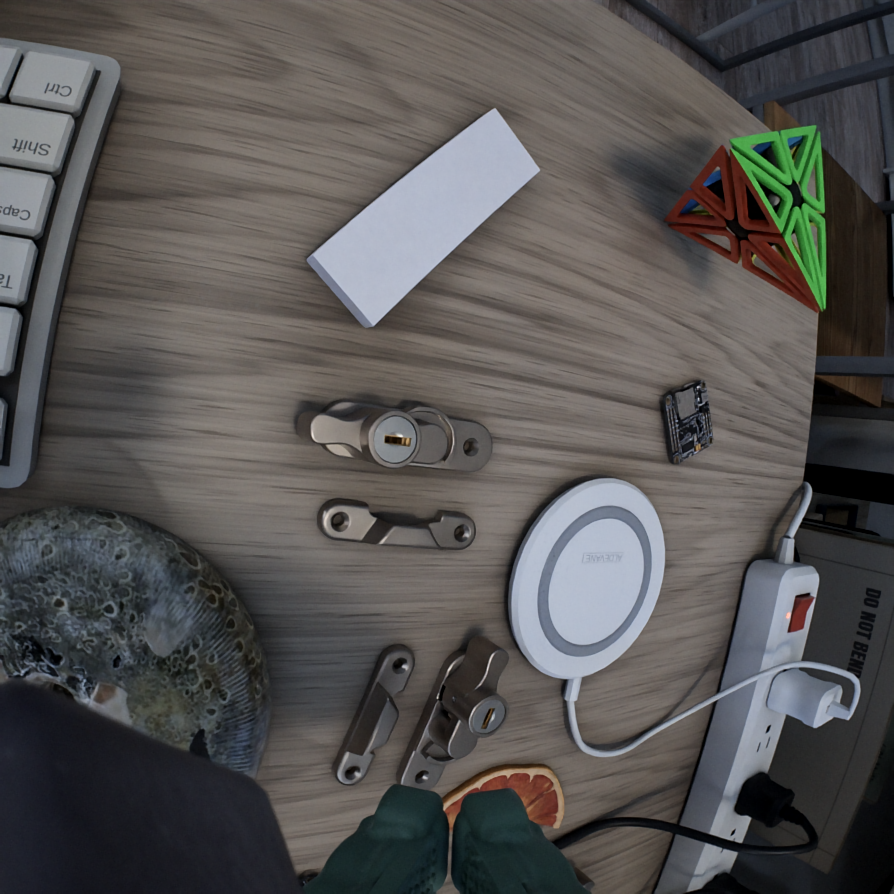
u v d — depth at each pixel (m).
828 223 0.863
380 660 0.220
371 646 0.219
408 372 0.217
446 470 0.228
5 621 0.140
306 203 0.192
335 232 0.198
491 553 0.242
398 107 0.203
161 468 0.177
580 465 0.261
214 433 0.185
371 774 0.224
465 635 0.240
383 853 0.118
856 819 0.635
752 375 0.324
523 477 0.246
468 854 0.127
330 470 0.206
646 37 0.264
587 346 0.257
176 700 0.162
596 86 0.249
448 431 0.216
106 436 0.168
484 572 0.241
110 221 0.161
